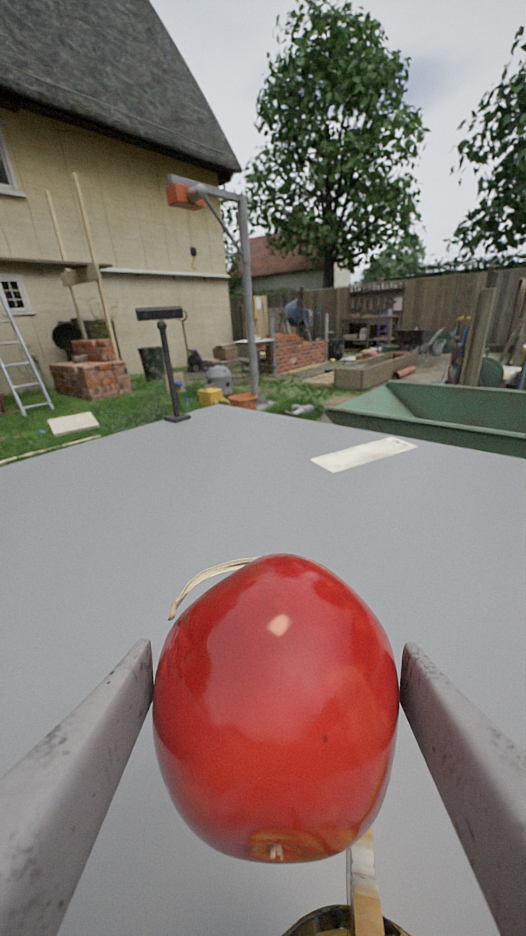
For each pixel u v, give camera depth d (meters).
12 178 5.119
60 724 0.064
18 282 5.473
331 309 9.772
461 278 7.556
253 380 4.078
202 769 0.067
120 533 0.500
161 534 0.493
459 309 7.779
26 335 5.721
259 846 0.070
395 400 1.718
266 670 0.071
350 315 8.899
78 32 5.610
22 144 5.124
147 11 7.311
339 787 0.065
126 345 7.055
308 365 7.081
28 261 4.462
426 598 0.359
